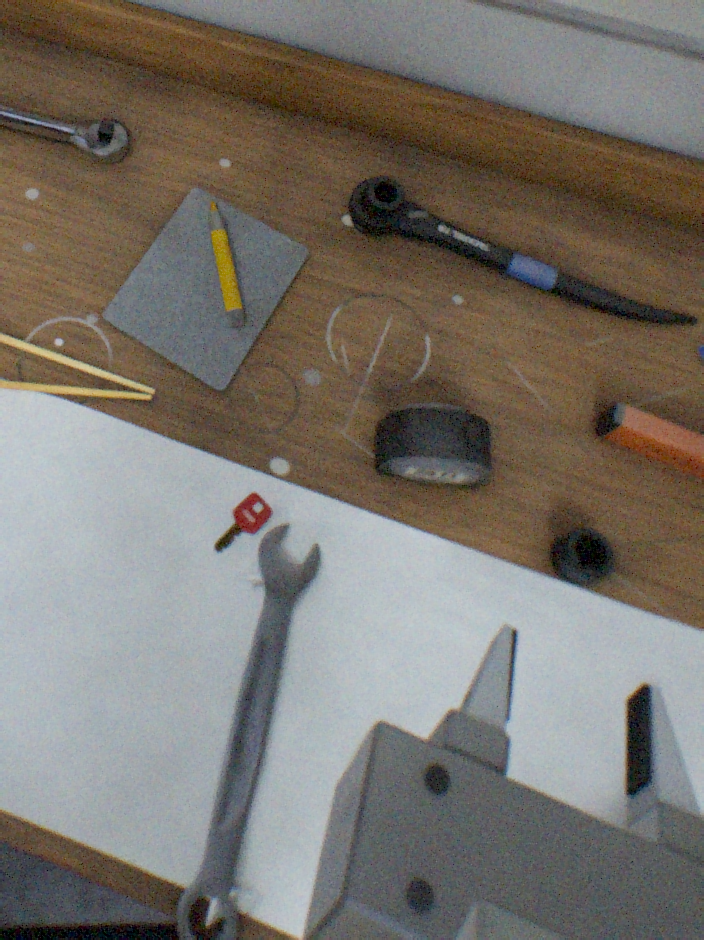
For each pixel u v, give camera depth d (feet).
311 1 2.661
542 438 2.485
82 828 2.038
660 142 2.645
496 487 2.419
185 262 2.739
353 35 2.719
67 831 2.035
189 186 2.889
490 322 2.656
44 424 2.500
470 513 2.385
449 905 0.737
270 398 2.541
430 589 2.288
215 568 2.312
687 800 0.858
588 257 2.763
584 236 2.799
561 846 0.775
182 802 2.063
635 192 2.761
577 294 2.635
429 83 2.779
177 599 2.276
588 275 2.733
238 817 2.015
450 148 2.896
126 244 2.785
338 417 2.514
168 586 2.292
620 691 2.175
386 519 2.374
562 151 2.721
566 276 2.650
